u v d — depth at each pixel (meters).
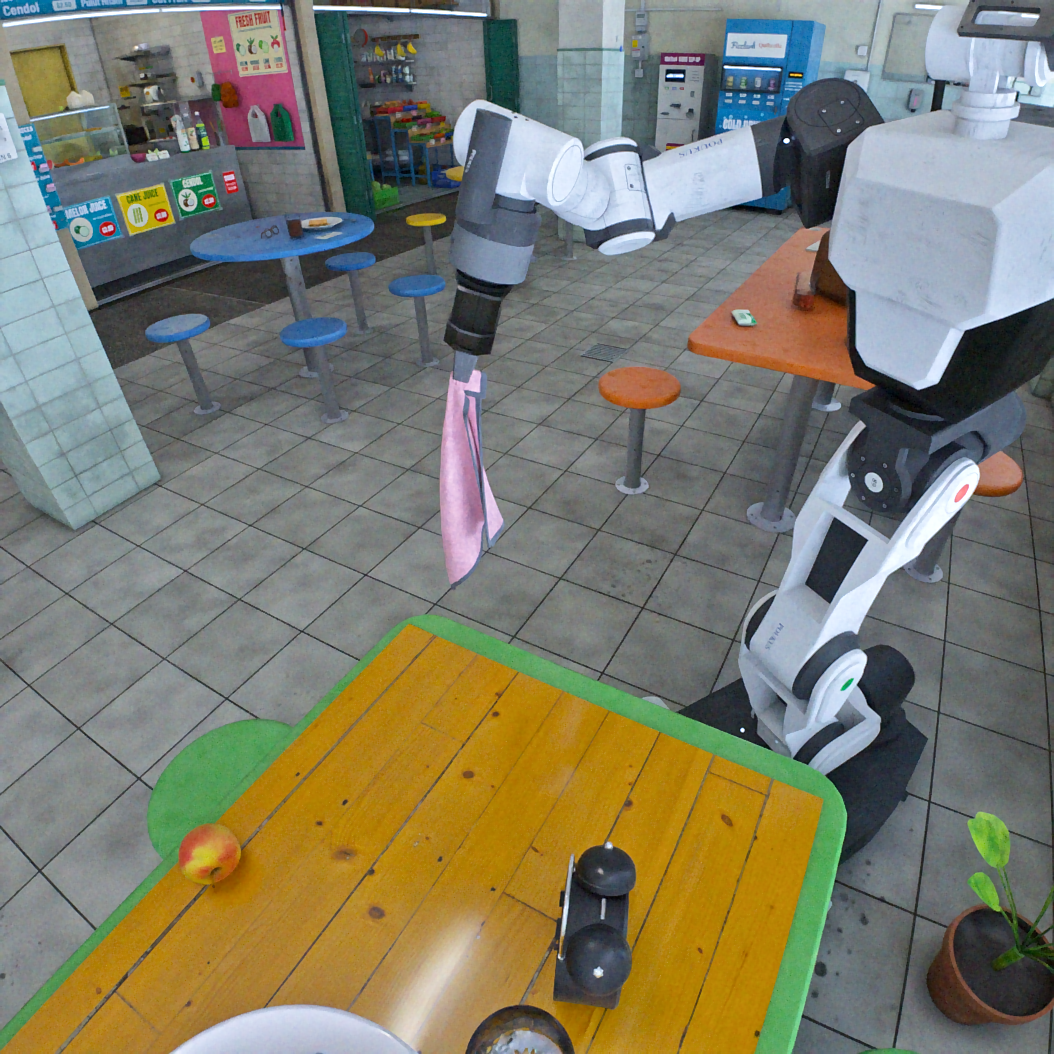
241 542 2.244
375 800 0.689
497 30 7.326
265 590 2.046
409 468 2.626
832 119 0.690
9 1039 0.478
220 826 0.611
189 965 0.546
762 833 0.657
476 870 0.629
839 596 0.899
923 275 0.614
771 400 3.111
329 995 0.534
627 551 2.199
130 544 2.237
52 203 3.956
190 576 2.099
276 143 6.064
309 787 0.699
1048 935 1.196
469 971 0.554
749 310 1.955
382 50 8.159
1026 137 0.551
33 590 2.038
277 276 4.927
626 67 7.063
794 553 0.959
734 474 2.582
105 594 2.026
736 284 4.622
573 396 3.141
